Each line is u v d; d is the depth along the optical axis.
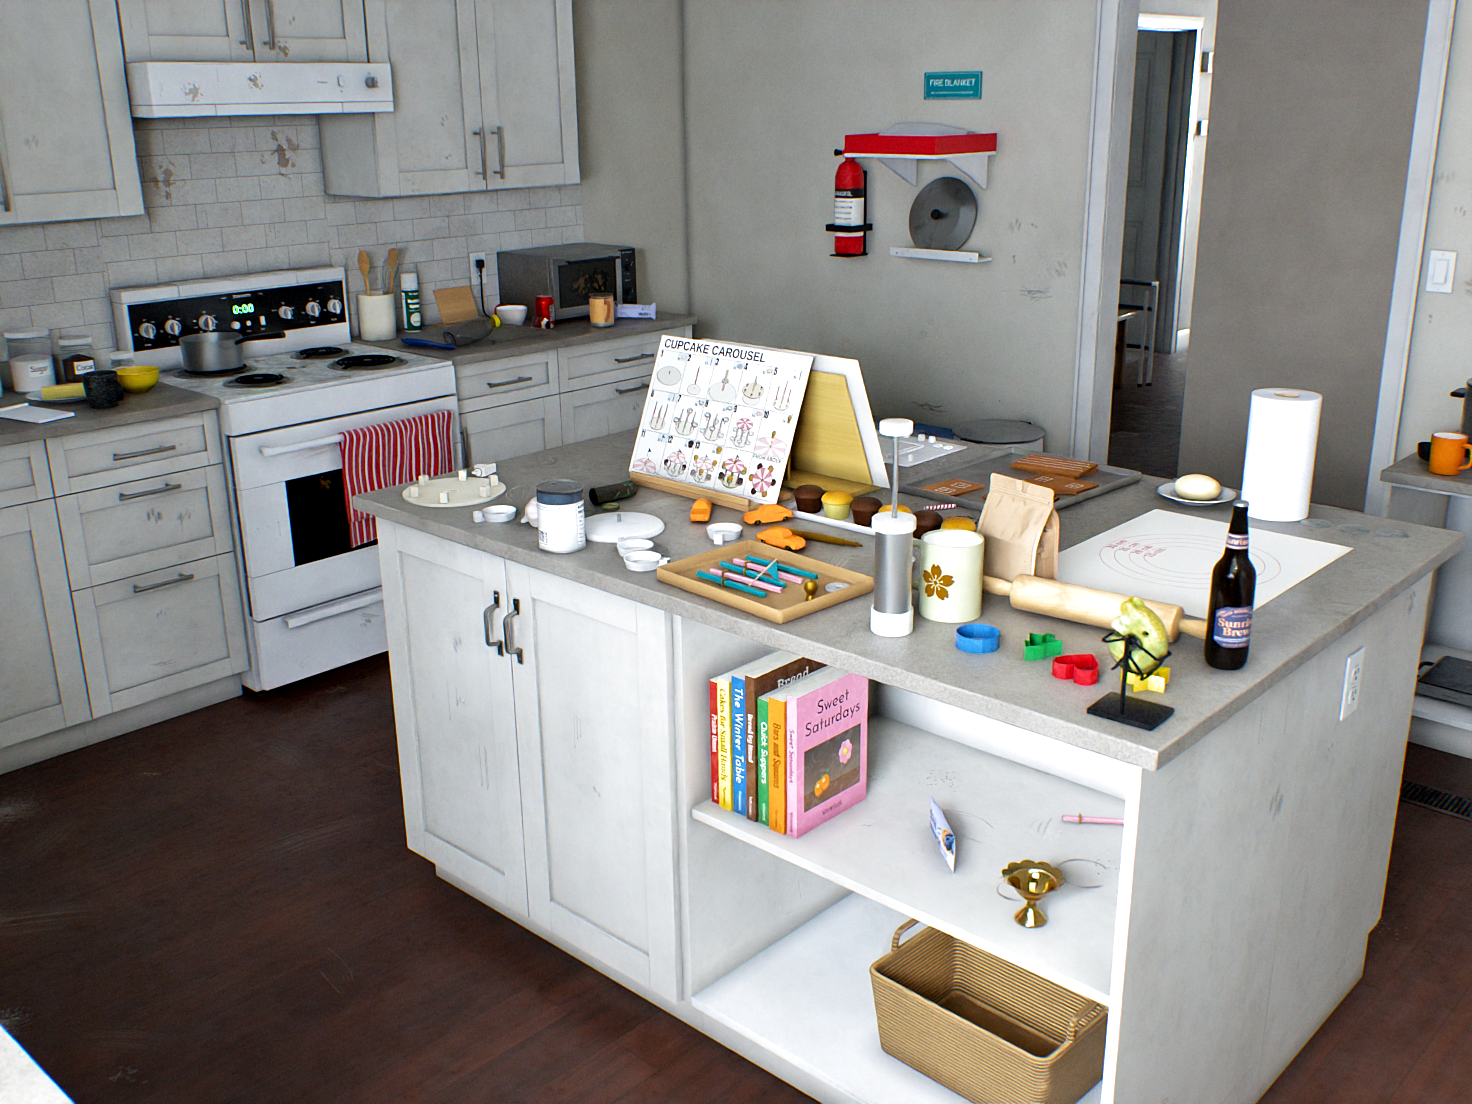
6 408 3.706
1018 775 2.582
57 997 2.808
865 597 2.284
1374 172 5.086
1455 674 3.863
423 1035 2.682
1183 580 2.339
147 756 3.837
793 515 2.717
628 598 2.373
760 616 2.198
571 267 5.342
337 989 2.823
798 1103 2.489
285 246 4.594
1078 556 2.465
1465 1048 2.605
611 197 5.578
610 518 2.671
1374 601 2.254
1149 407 7.867
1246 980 2.295
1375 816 2.654
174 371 4.290
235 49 4.009
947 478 2.961
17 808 3.563
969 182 4.934
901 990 2.340
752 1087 2.530
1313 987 2.584
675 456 2.936
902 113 5.055
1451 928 2.977
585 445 3.296
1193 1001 2.132
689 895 2.529
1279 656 2.026
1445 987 2.783
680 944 2.570
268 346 4.538
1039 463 3.015
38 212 3.710
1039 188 4.754
